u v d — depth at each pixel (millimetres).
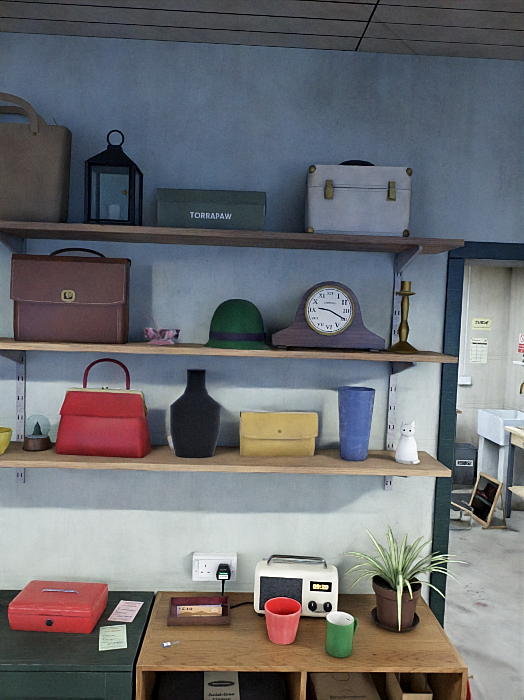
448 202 1966
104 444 1773
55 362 1946
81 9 1706
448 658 1662
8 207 1740
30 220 1754
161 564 2009
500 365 6921
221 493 2001
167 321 1953
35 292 1735
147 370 1961
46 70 1881
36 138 1747
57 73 1883
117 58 1888
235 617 1845
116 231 1671
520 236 1984
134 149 1910
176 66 1897
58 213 1766
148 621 1870
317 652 1669
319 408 1995
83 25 1804
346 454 1839
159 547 2005
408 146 1947
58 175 1757
